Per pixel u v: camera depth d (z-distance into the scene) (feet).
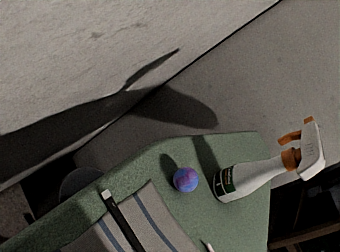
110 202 0.997
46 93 1.052
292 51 2.164
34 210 3.439
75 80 1.135
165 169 1.312
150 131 3.216
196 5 1.130
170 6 0.979
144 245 1.037
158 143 1.367
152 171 1.248
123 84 1.797
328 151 2.271
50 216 0.841
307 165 1.153
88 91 1.430
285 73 2.259
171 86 2.876
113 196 1.044
